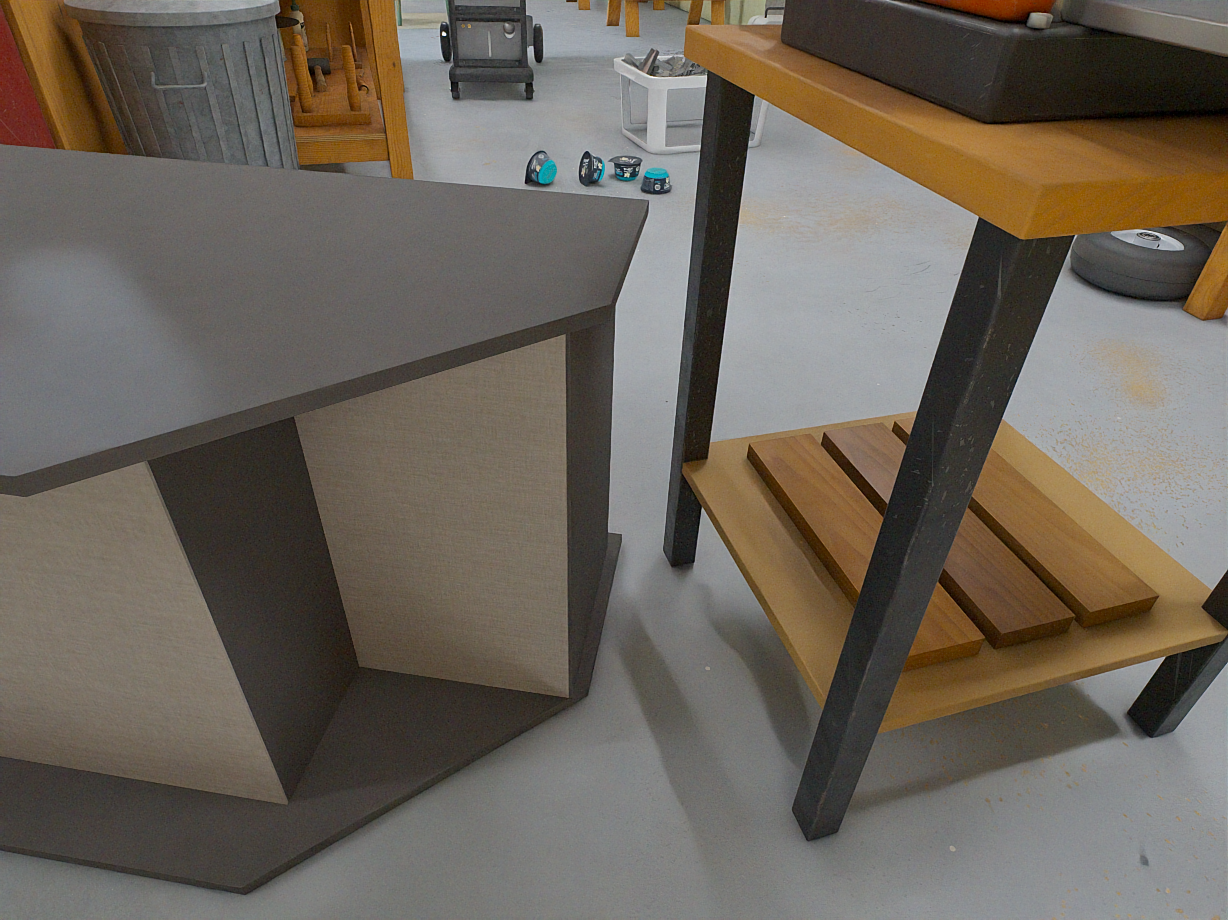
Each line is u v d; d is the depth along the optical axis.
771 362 1.707
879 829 0.871
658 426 1.493
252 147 1.811
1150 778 0.934
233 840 0.817
